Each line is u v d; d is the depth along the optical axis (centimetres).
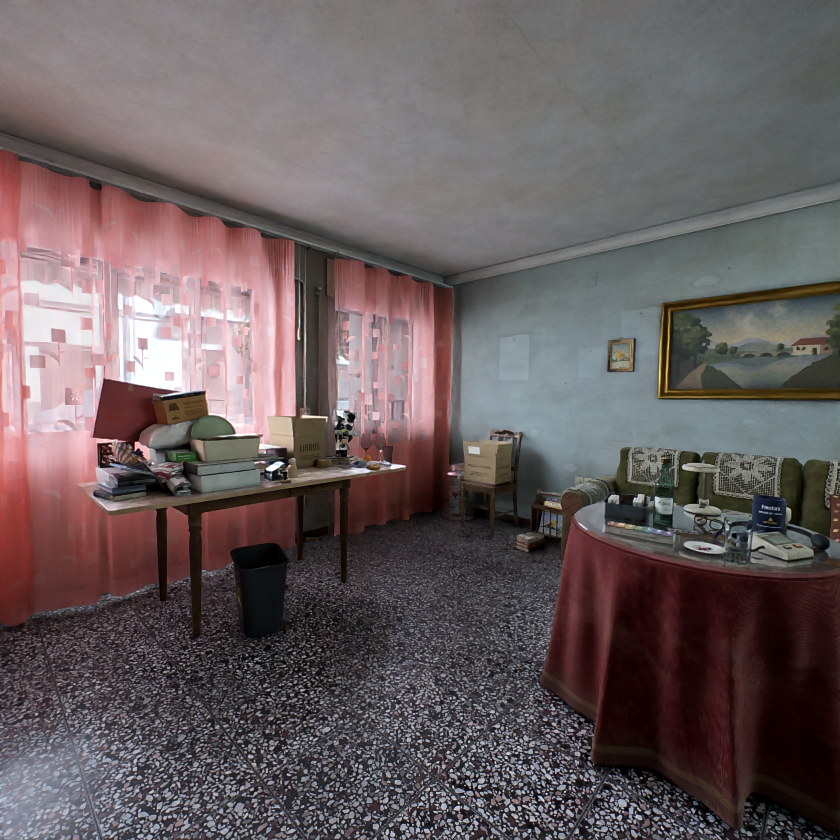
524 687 186.1
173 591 272.5
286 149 235.5
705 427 319.3
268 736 157.4
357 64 174.7
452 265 436.4
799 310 280.5
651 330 342.4
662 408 338.7
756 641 129.0
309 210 312.2
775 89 185.5
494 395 446.7
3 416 219.8
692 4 146.4
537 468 415.3
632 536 156.5
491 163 246.7
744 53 166.6
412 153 237.7
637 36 159.5
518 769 144.8
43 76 183.7
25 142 229.9
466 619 242.8
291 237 332.3
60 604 242.8
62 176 235.4
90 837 120.7
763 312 293.2
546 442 407.9
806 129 212.3
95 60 174.5
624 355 356.7
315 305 371.1
